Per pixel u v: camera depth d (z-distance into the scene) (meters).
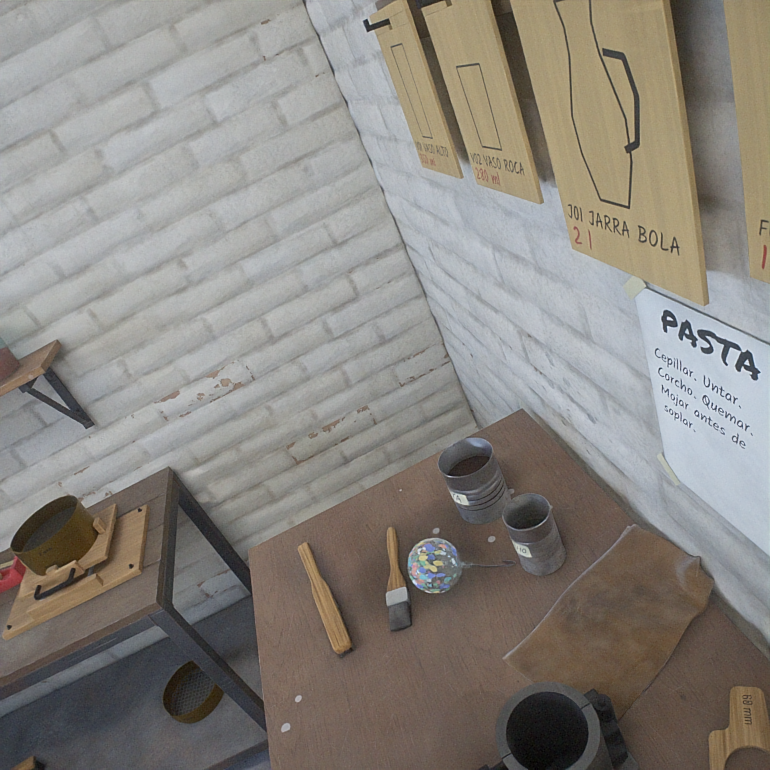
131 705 1.905
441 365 1.941
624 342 0.711
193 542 1.989
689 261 0.424
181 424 1.793
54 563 1.423
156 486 1.750
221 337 1.717
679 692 0.694
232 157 1.521
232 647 1.952
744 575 0.686
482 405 1.836
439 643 0.889
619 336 0.716
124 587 1.408
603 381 0.832
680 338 0.580
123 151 1.444
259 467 1.923
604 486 1.063
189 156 1.494
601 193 0.496
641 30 0.357
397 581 1.003
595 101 0.441
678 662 0.723
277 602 1.091
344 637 0.920
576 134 0.488
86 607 1.401
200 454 1.851
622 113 0.416
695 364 0.576
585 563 0.901
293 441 1.921
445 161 0.844
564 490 1.039
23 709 2.074
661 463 0.762
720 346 0.522
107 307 1.594
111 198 1.483
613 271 0.653
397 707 0.829
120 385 1.697
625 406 0.811
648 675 0.725
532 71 0.506
